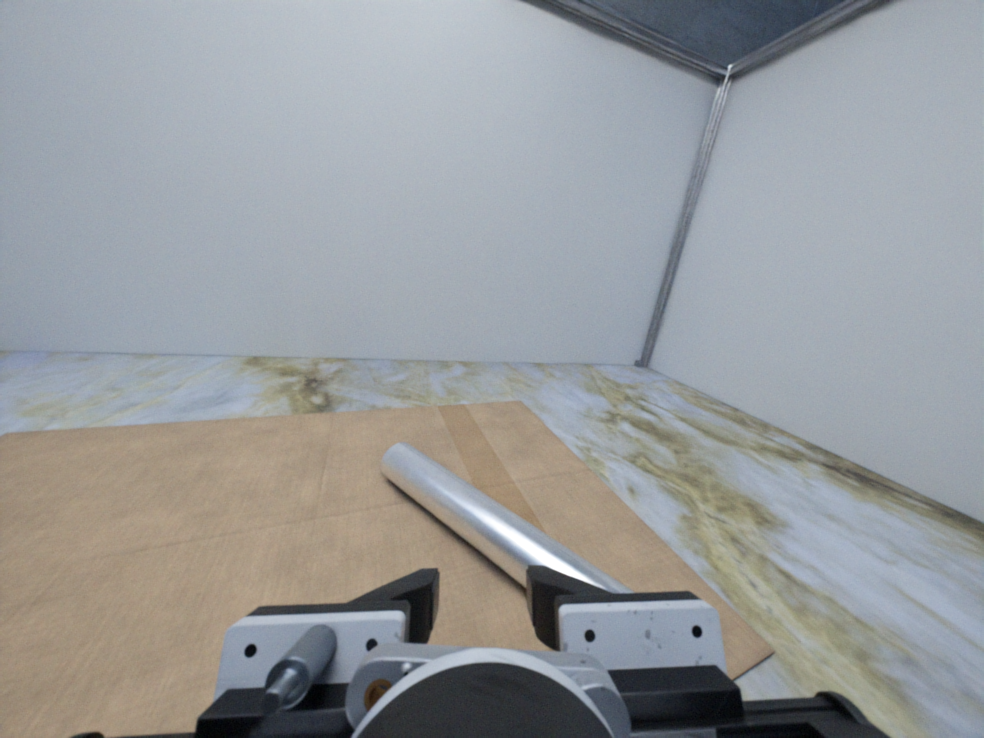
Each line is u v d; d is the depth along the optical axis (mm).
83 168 477
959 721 201
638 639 82
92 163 478
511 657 58
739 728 70
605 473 405
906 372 468
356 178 583
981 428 409
